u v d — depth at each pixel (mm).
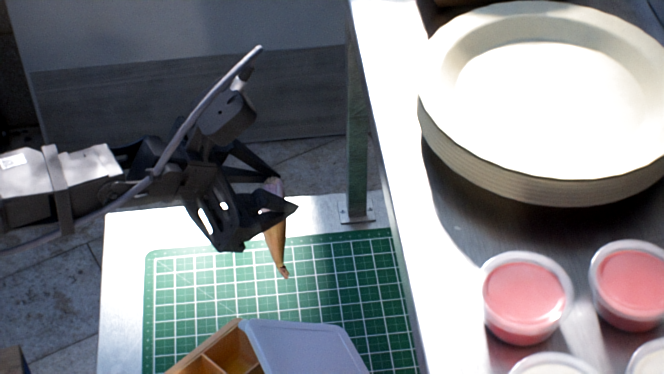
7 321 2335
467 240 729
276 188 1011
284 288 1245
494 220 743
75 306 2366
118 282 1259
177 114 2647
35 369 2238
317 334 1155
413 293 696
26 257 2477
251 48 2523
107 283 1258
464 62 825
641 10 931
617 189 723
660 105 775
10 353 1204
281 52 2542
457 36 832
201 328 1203
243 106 867
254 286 1248
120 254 1292
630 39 827
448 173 779
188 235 1314
